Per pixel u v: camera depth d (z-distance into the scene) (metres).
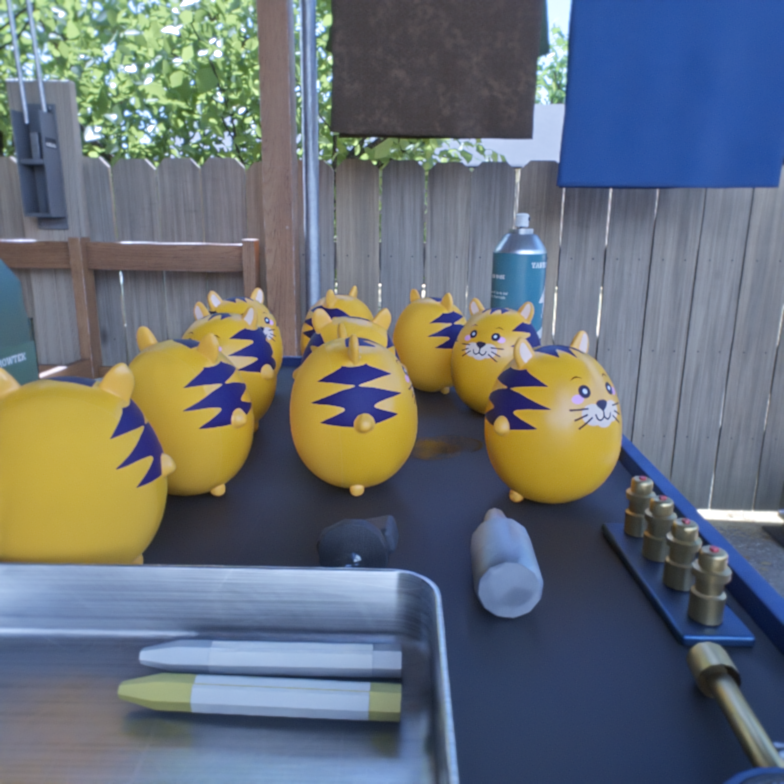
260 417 0.604
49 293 2.193
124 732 0.245
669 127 1.737
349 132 1.772
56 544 0.308
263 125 1.891
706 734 0.252
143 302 2.233
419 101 1.747
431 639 0.281
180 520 0.427
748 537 2.186
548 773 0.233
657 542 0.366
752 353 2.173
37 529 0.303
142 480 0.329
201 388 0.424
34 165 2.069
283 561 0.376
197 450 0.425
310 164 1.979
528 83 1.727
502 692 0.273
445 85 1.733
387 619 0.295
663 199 2.072
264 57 1.848
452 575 0.363
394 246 2.147
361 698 0.246
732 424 2.234
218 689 0.249
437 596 0.270
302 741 0.242
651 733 0.252
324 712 0.247
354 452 0.439
